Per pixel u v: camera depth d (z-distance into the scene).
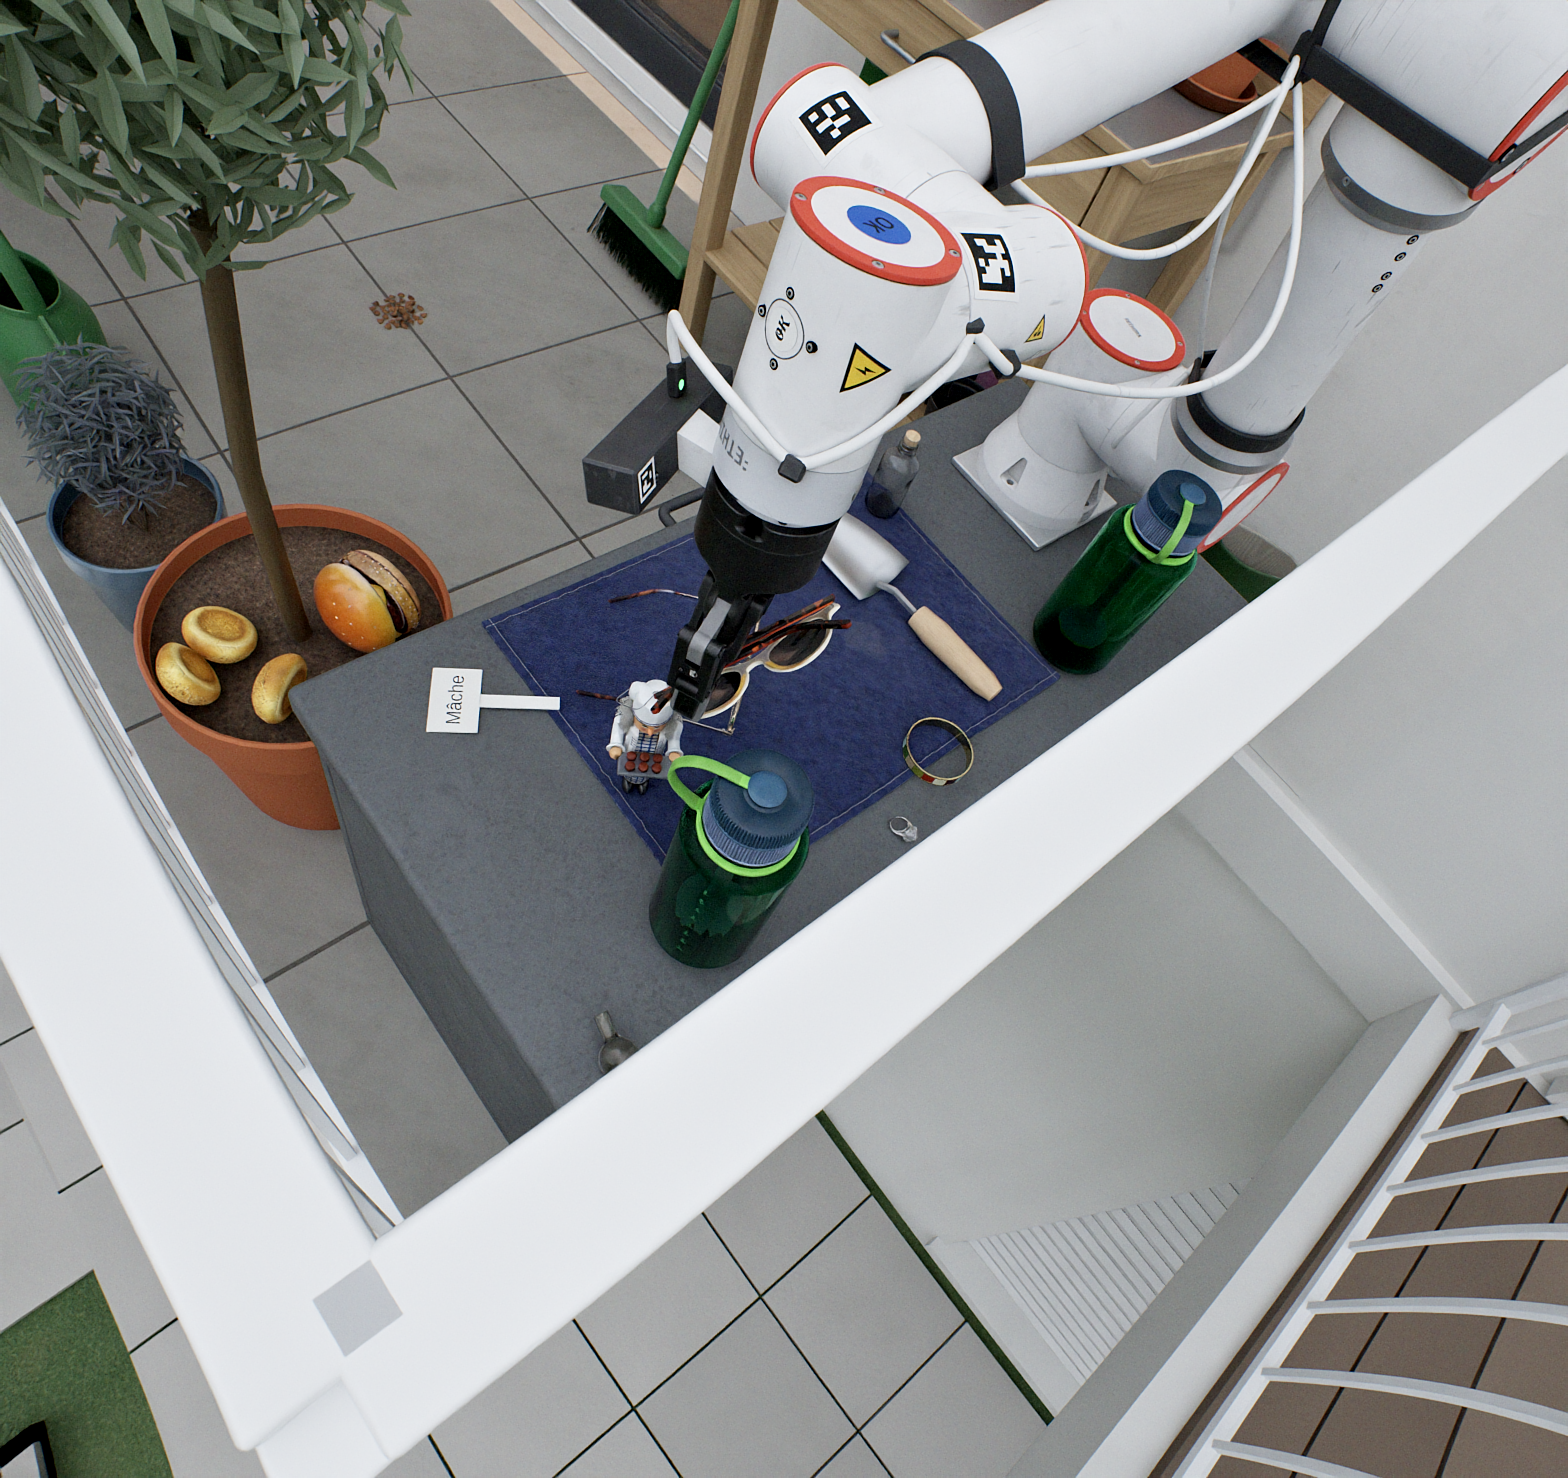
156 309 1.658
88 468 1.104
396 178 1.977
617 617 0.925
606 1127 0.243
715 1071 0.256
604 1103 0.246
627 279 1.993
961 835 0.310
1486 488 0.492
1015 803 0.321
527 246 1.968
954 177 0.505
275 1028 0.927
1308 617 0.404
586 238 2.025
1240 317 0.829
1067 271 0.512
